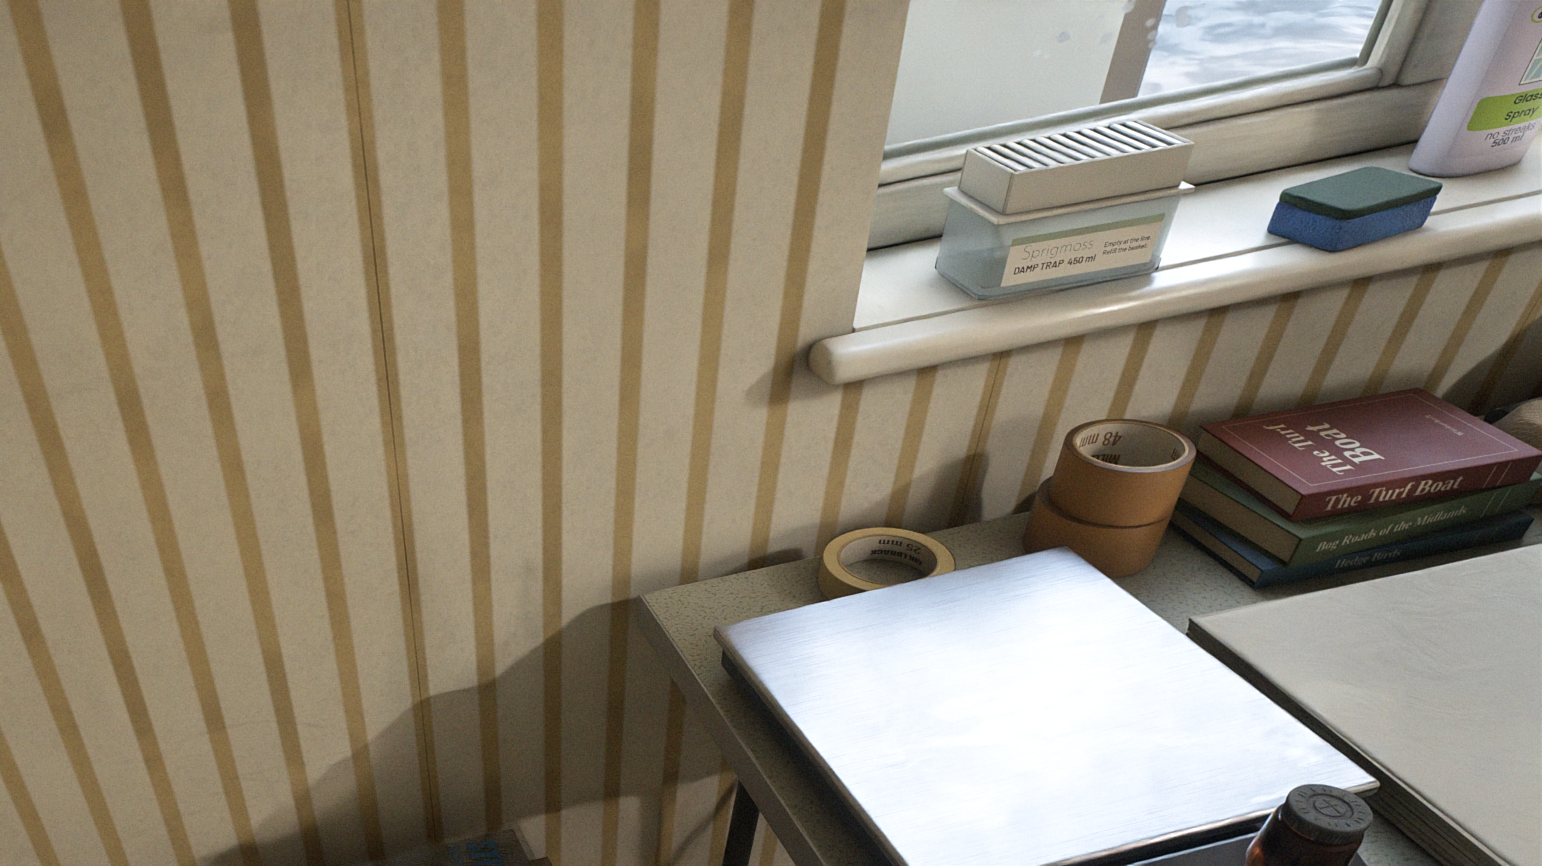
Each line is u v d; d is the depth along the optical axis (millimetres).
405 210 802
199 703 1052
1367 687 790
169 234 785
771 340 917
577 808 1236
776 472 1000
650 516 1007
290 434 896
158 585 964
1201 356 1000
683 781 1238
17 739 1042
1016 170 868
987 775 751
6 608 952
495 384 900
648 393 928
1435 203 956
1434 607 840
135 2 696
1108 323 912
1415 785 723
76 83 718
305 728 1095
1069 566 900
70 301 802
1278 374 1028
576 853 1284
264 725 1083
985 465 1035
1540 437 925
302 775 1133
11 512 897
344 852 1216
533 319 871
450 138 777
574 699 1132
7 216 760
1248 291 915
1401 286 990
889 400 973
